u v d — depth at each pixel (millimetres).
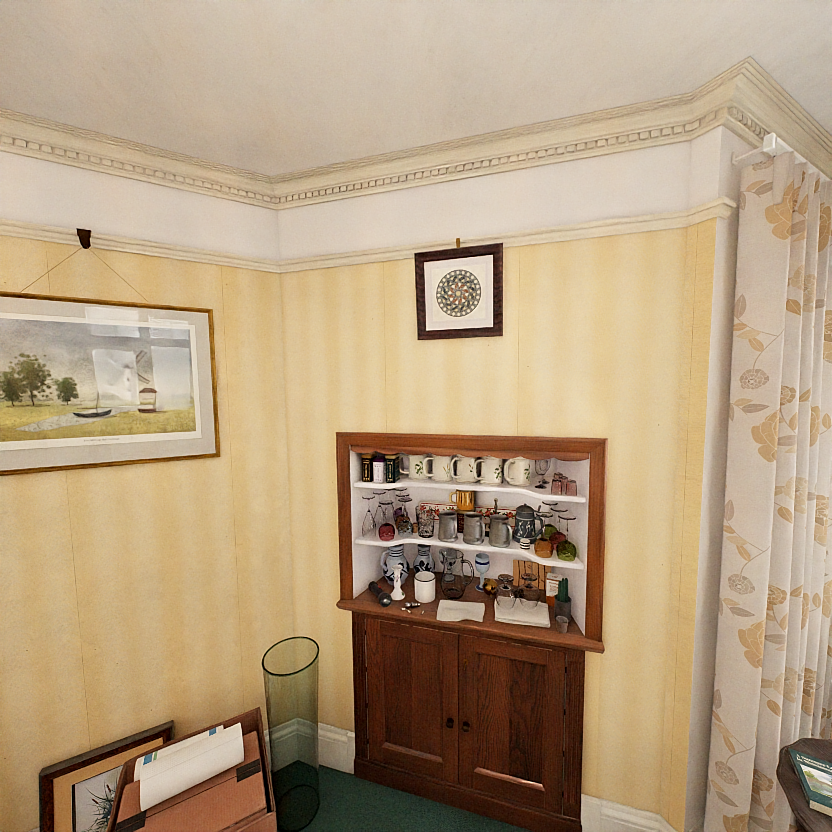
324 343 1587
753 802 1239
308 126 1211
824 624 1378
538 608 1536
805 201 1089
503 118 1184
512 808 1490
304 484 1672
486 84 1051
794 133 1237
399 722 1625
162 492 1462
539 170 1301
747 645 1144
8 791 1299
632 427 1286
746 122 1129
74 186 1279
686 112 1131
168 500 1473
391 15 855
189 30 885
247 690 1668
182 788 1165
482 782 1527
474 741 1523
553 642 1370
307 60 969
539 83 1050
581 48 943
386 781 1644
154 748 1356
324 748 1733
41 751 1335
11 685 1284
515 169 1317
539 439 1353
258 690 1691
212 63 975
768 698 1200
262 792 1187
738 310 1137
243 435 1591
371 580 1764
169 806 1150
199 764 1193
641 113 1149
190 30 885
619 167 1234
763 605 1114
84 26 873
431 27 884
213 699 1602
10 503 1253
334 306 1561
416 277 1407
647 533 1300
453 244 1386
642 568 1313
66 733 1366
